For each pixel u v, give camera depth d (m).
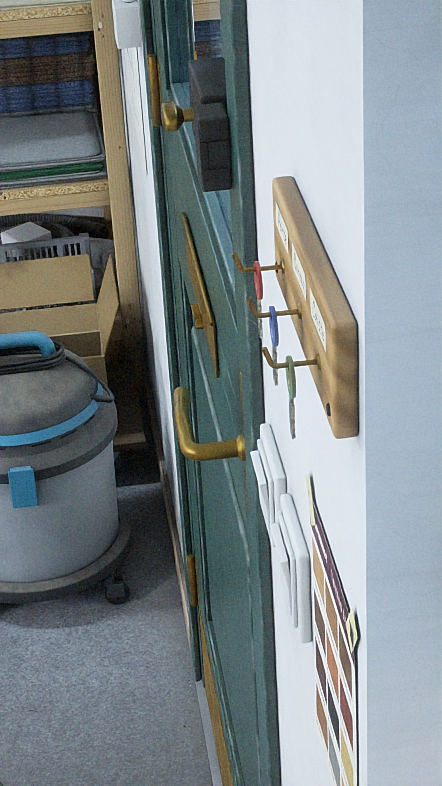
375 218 0.757
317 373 0.869
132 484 3.265
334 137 0.812
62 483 2.751
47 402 2.714
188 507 2.540
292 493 1.156
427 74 0.724
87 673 2.762
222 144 1.198
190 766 2.552
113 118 3.211
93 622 2.882
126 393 3.357
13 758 2.589
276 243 0.981
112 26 3.114
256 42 1.077
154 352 3.157
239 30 1.114
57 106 3.545
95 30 3.114
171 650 2.803
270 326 0.917
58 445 2.719
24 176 3.305
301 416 1.060
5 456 2.699
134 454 3.364
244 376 1.292
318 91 0.846
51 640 2.844
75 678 2.752
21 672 2.773
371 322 0.786
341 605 0.960
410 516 0.850
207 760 2.562
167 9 1.971
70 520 2.799
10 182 3.307
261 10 1.034
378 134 0.735
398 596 0.878
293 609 1.128
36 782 2.539
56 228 3.885
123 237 3.348
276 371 0.923
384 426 0.819
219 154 1.202
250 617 1.719
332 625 1.011
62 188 3.311
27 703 2.703
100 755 2.584
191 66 1.285
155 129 2.204
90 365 3.141
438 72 0.724
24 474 2.692
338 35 0.769
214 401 1.811
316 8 0.823
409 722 0.927
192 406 2.270
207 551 2.308
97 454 2.770
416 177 0.749
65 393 2.737
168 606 2.911
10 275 3.357
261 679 1.445
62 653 2.812
